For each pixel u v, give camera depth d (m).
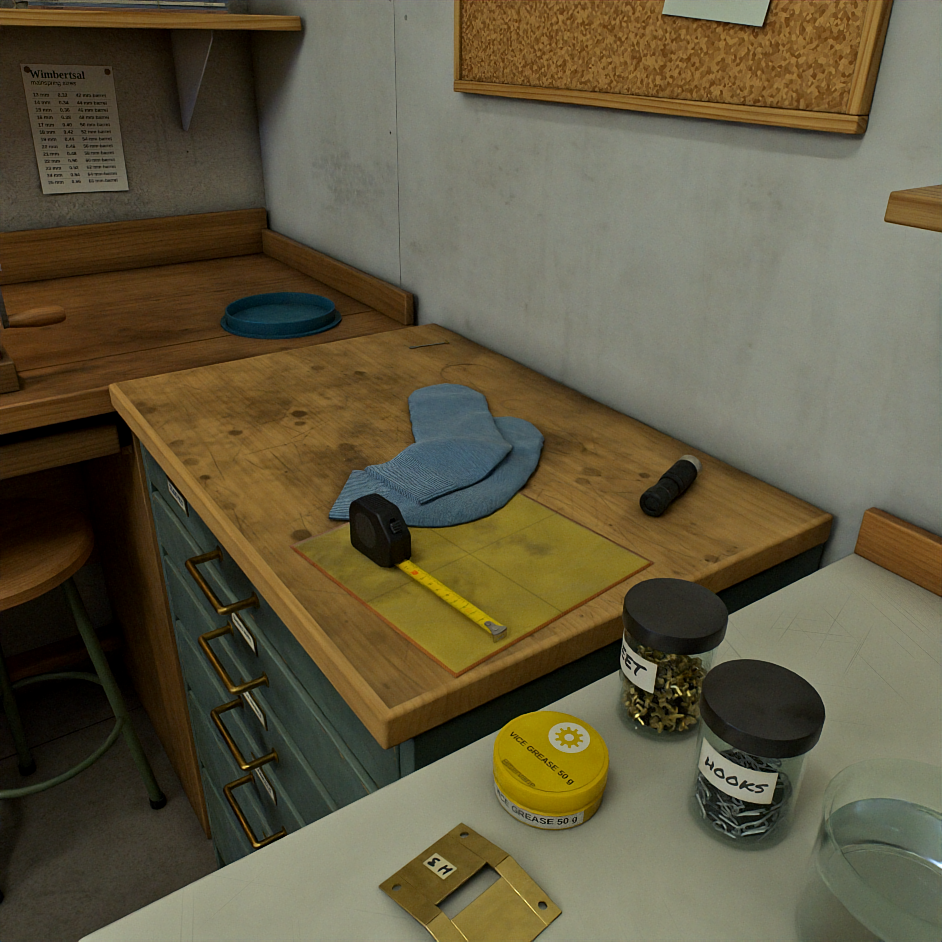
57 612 1.849
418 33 1.165
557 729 0.527
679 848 0.487
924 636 0.664
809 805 0.516
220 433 0.931
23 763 1.660
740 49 0.750
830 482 0.800
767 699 0.468
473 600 0.662
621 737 0.564
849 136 0.701
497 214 1.120
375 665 0.594
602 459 0.888
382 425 0.956
